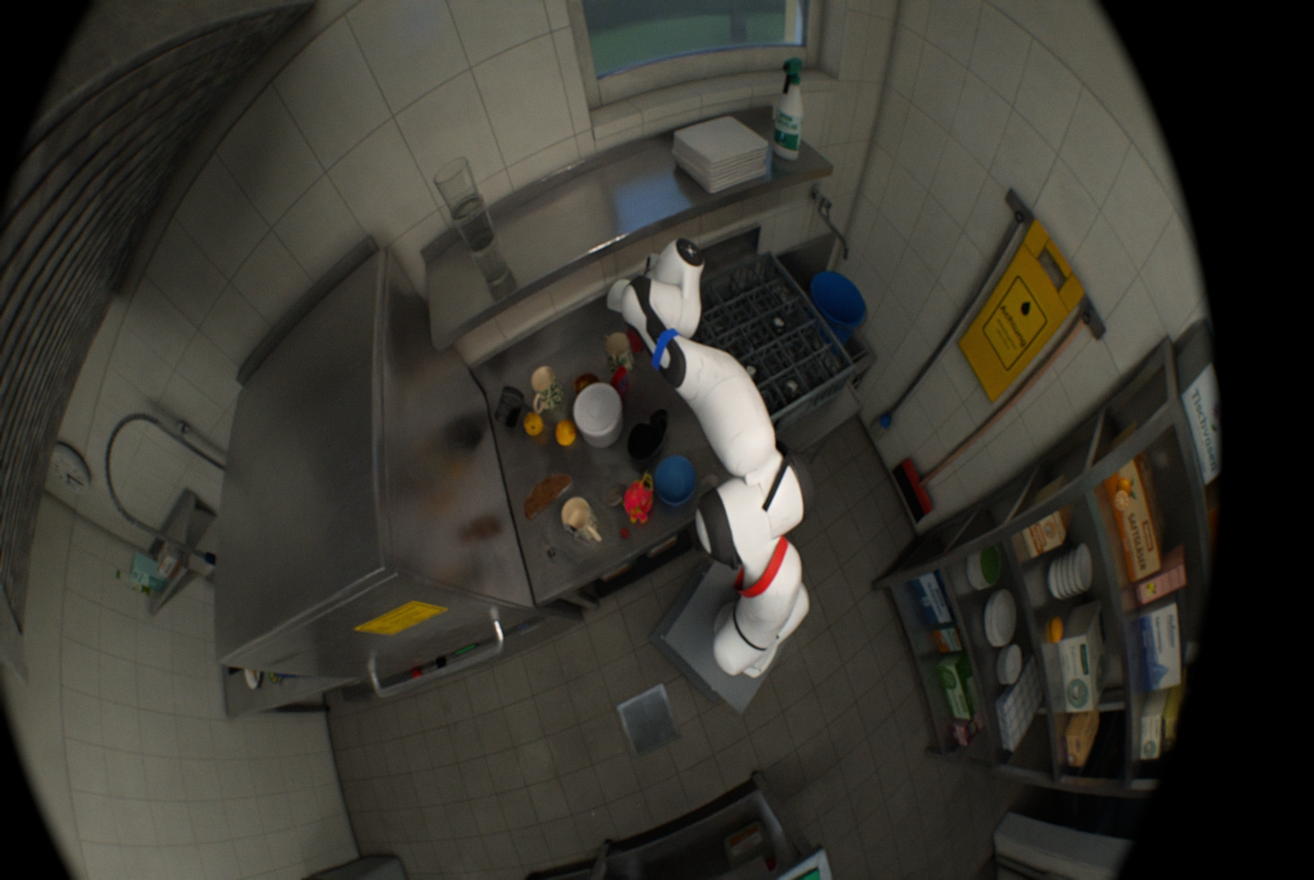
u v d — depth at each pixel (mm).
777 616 540
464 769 1627
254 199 489
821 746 1322
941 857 767
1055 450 528
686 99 773
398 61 475
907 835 941
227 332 649
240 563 508
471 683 1802
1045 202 333
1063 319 387
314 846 1169
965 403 1004
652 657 1686
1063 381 457
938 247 899
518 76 614
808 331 1086
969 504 1082
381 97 515
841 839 1087
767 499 504
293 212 578
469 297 769
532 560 1082
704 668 1008
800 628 1565
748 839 1012
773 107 837
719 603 1067
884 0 478
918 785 1039
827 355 1054
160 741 551
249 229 527
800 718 1406
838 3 553
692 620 1067
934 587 1132
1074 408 422
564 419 1228
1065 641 358
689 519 1021
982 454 954
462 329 752
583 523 1083
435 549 597
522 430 1248
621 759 1531
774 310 1088
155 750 495
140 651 632
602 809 1449
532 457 1203
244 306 643
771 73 805
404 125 589
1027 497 603
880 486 1686
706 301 1245
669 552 1818
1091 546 358
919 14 423
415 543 539
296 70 361
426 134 630
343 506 483
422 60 499
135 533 743
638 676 1667
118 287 286
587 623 1810
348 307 679
